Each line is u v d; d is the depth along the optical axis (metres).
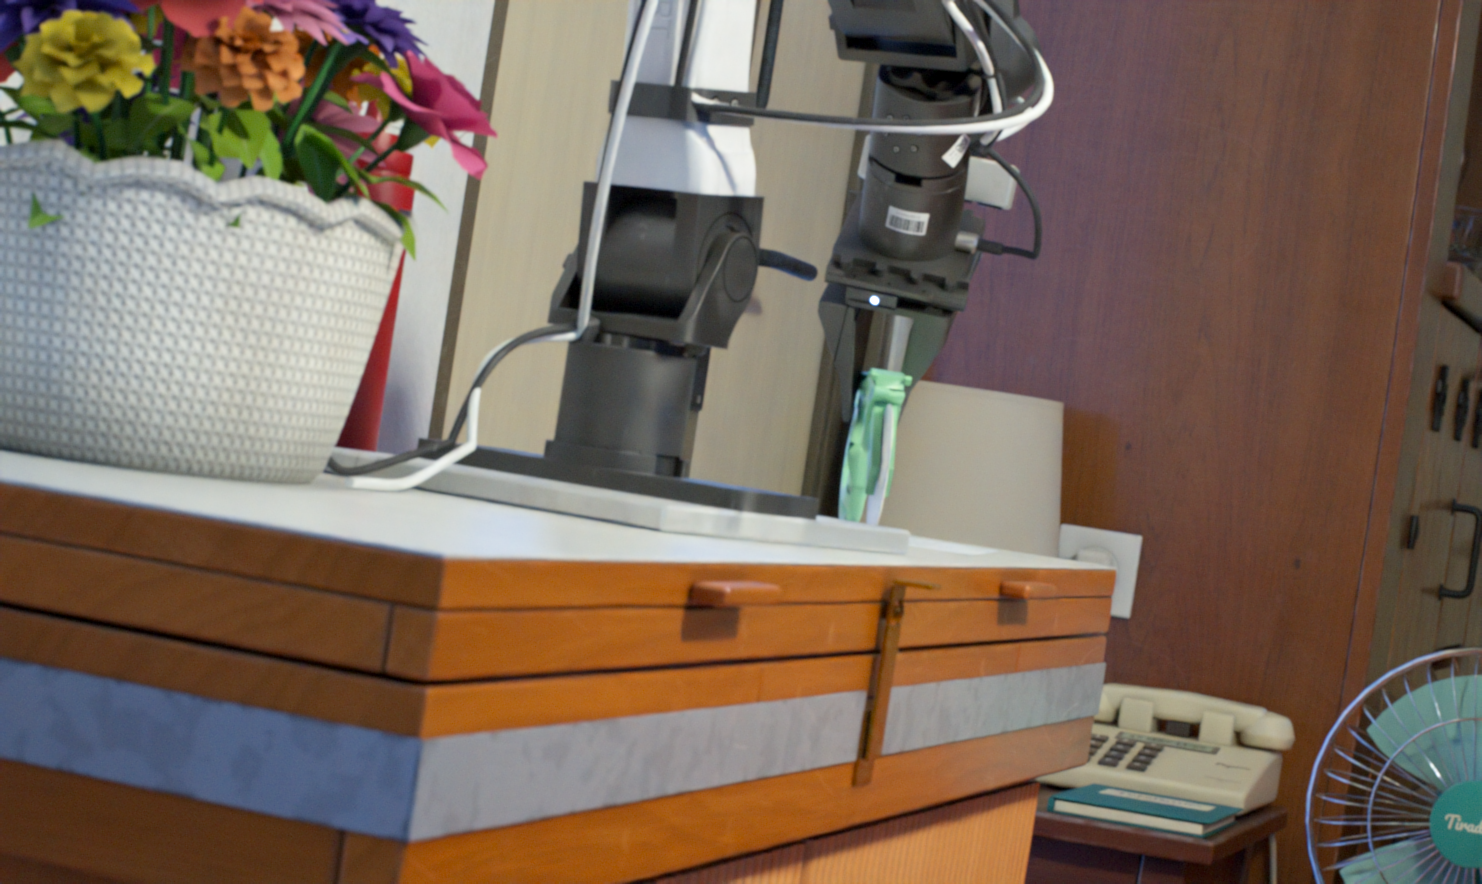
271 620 1.043
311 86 1.356
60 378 1.268
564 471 1.600
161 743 1.051
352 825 1.030
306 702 1.038
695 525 1.500
